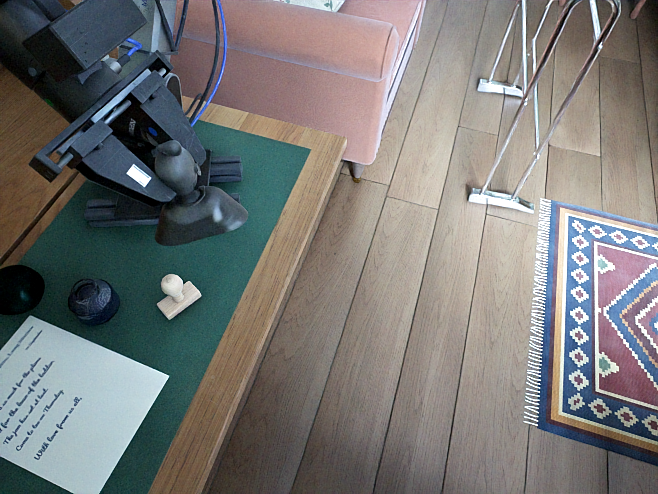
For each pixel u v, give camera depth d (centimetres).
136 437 52.9
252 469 119.8
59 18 29.1
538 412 129.3
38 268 64.4
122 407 54.6
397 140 189.0
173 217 42.3
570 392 132.1
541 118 198.7
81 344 58.6
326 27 123.7
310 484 118.2
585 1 253.2
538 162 184.0
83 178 73.8
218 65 144.4
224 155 77.7
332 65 128.5
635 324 144.6
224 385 56.6
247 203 72.3
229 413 54.8
